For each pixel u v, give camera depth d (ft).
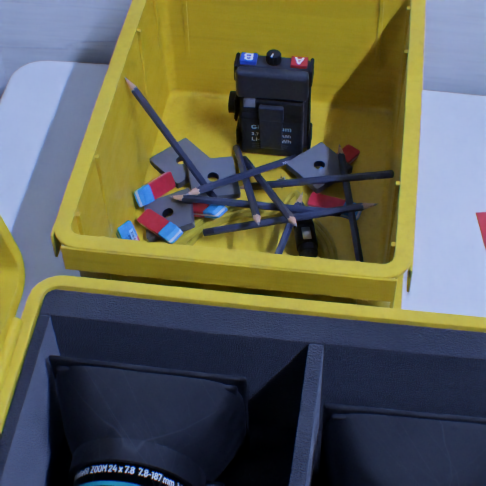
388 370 2.860
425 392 2.912
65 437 3.134
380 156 3.970
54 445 3.042
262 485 3.021
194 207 3.758
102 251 3.012
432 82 4.299
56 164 4.011
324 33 3.920
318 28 3.908
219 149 4.012
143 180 3.895
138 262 3.019
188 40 4.030
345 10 3.833
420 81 3.424
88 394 2.793
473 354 2.779
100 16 4.294
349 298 3.075
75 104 4.220
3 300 2.865
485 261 3.667
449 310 3.539
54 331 2.949
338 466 2.730
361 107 4.132
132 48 3.600
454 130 4.079
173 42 4.049
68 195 3.142
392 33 3.874
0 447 2.635
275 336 2.834
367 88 4.072
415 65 3.474
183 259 2.987
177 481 2.718
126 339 2.926
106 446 2.714
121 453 2.690
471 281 3.614
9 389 2.729
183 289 2.924
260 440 3.115
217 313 2.887
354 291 2.977
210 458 2.798
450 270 3.646
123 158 3.597
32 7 4.304
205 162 3.897
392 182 3.654
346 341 2.818
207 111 4.145
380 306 3.090
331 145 4.012
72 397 2.808
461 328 2.833
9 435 2.657
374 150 3.991
